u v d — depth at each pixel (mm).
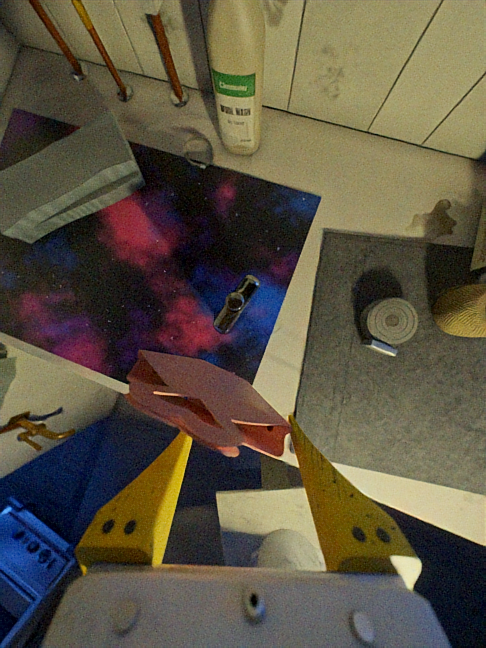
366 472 347
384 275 348
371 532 77
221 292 374
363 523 80
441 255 340
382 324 321
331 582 65
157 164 391
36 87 422
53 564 1112
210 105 387
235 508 535
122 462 1303
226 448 86
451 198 344
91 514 1314
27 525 1190
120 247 394
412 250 344
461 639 1106
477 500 331
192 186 383
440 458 333
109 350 391
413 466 337
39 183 359
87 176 347
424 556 1132
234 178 376
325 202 363
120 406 1307
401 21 237
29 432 676
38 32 390
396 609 60
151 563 77
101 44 332
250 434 163
